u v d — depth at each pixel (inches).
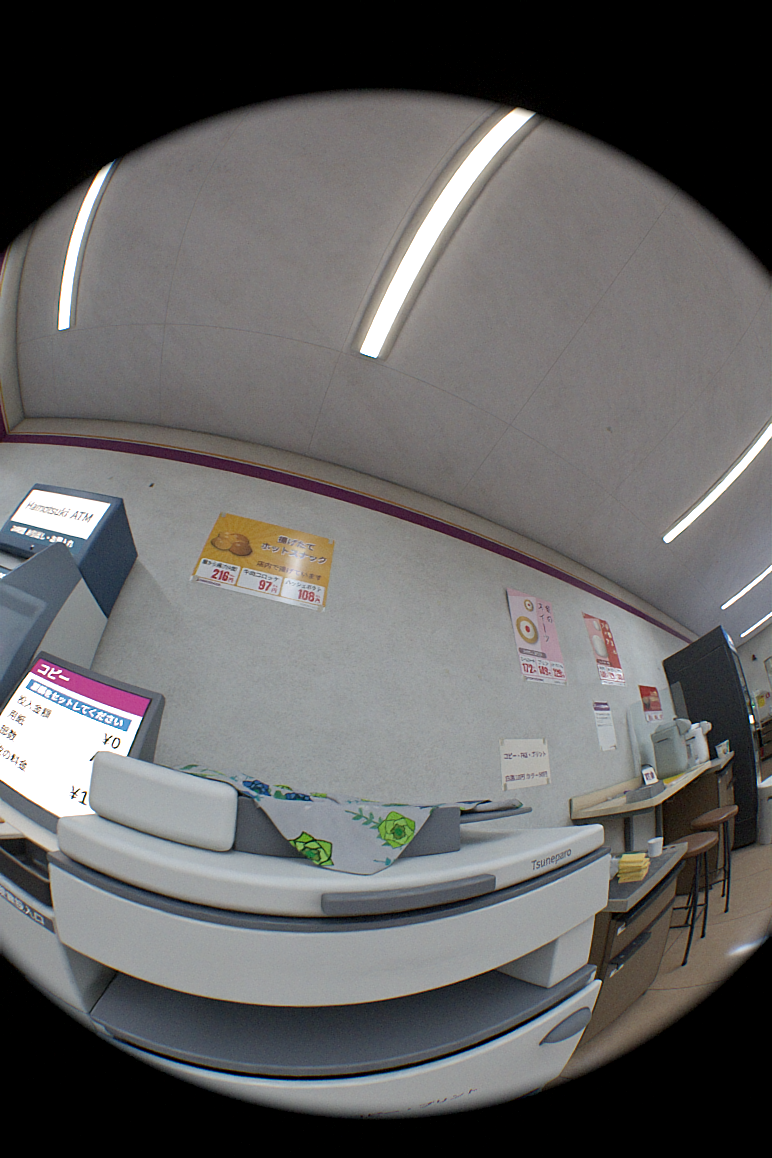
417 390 51.49
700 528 67.99
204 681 34.96
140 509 42.60
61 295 17.03
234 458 56.16
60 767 11.43
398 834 11.19
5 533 19.63
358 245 28.02
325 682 41.08
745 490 49.71
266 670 38.87
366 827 11.14
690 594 97.94
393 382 50.35
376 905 6.80
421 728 42.52
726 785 38.70
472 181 14.30
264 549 48.06
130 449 47.60
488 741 45.09
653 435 49.07
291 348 44.14
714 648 64.67
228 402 52.18
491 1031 3.55
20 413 35.70
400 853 10.44
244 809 10.28
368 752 38.18
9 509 29.87
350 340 43.42
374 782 36.32
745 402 28.80
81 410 44.69
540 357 42.29
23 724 11.45
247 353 43.96
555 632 65.02
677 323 24.62
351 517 58.95
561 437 55.88
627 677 69.88
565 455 59.40
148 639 34.28
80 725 14.66
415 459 64.73
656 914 13.83
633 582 94.68
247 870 7.07
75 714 15.01
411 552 59.98
